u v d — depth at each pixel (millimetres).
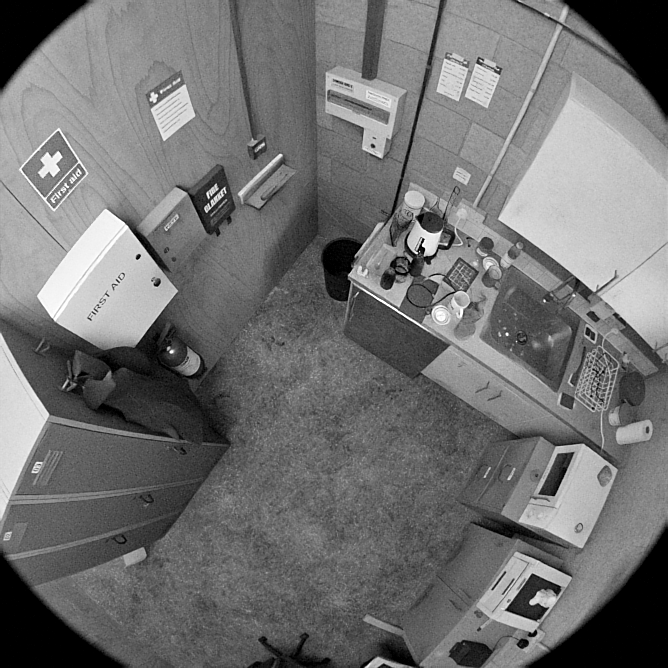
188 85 919
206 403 2379
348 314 2126
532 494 1509
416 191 1724
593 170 763
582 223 945
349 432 2326
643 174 625
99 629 1446
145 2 544
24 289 785
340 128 1714
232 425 2332
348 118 1501
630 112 674
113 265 946
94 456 836
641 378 1430
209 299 1923
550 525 1210
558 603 1084
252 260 2121
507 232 1607
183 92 921
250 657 1685
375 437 2314
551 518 1224
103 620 1587
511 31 755
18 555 566
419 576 1957
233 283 2072
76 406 777
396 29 1016
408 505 2149
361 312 1983
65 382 784
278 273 2596
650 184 626
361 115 1441
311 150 1923
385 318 1854
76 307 879
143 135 907
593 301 1422
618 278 980
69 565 894
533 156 962
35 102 497
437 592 1696
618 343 1549
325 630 1805
